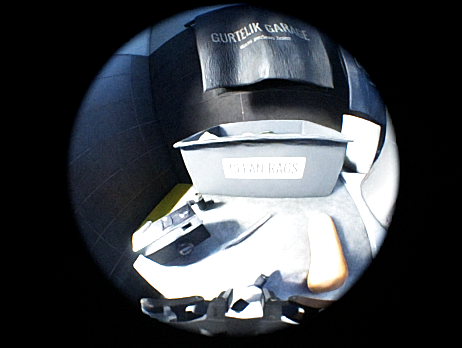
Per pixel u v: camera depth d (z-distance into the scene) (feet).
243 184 0.746
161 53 1.020
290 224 0.545
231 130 1.435
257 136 0.508
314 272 0.202
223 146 0.625
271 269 0.349
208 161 0.711
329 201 0.588
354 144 0.691
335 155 0.458
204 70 0.801
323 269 0.179
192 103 1.634
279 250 0.427
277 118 1.438
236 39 0.589
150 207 1.894
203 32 0.476
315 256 0.264
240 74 0.871
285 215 0.610
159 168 2.200
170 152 2.432
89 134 0.551
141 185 1.720
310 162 0.536
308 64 0.522
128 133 1.350
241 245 0.496
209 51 0.649
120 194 1.234
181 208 0.472
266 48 0.519
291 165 0.579
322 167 0.526
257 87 1.025
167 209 1.860
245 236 0.537
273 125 1.257
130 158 1.463
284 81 0.819
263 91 1.271
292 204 0.672
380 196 0.223
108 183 1.006
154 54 1.014
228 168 0.700
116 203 1.124
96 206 0.703
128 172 1.430
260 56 0.609
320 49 0.339
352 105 0.558
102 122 0.757
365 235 0.225
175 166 2.654
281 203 0.704
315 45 0.336
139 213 1.594
